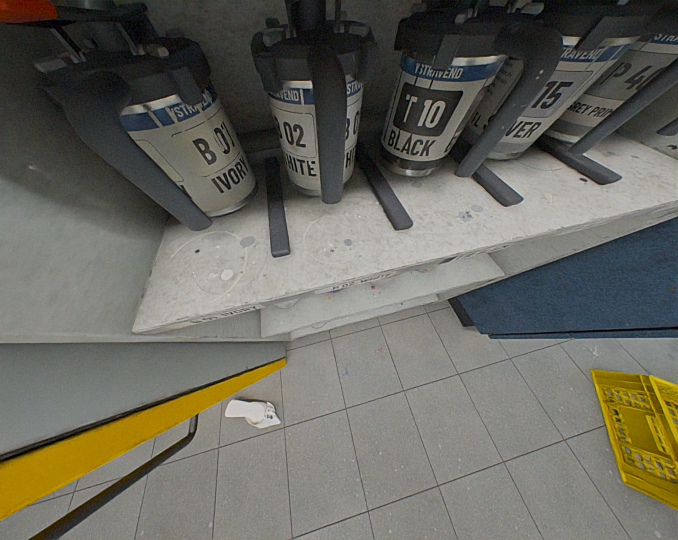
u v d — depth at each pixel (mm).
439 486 638
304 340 907
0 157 110
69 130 148
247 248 204
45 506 652
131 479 210
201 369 297
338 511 618
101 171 166
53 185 131
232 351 399
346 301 497
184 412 251
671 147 256
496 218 212
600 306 435
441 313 947
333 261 190
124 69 111
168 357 243
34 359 135
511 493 623
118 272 162
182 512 632
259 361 528
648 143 272
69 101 89
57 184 134
